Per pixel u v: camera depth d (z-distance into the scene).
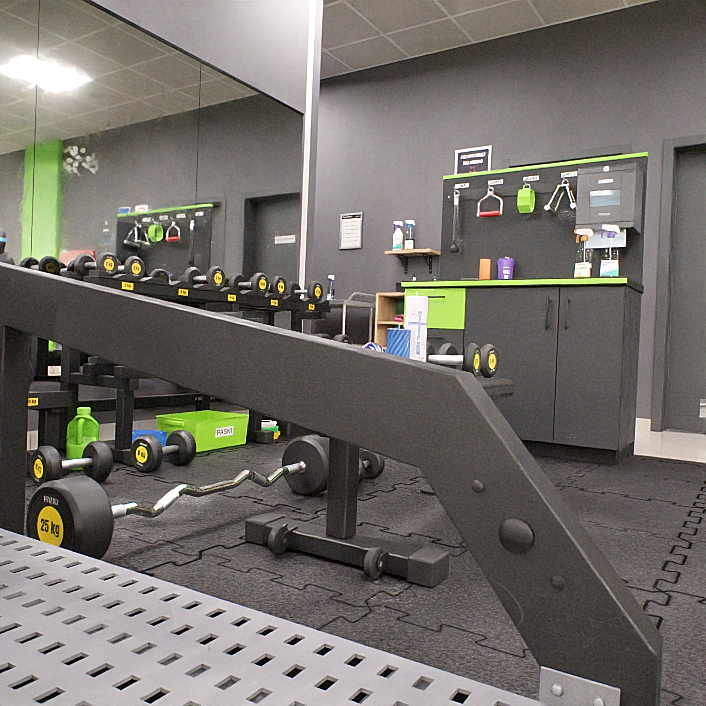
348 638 1.191
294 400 0.918
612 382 3.079
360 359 0.862
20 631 0.851
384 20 5.040
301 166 4.530
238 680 0.757
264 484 2.066
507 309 3.366
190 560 1.570
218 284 3.425
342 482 1.591
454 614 1.316
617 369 3.067
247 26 4.013
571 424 3.181
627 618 0.689
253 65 4.074
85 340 1.160
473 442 0.779
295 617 1.272
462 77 5.405
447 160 5.472
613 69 4.747
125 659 0.789
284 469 2.155
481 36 5.237
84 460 2.319
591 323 3.134
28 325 1.250
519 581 0.749
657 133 4.580
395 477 2.641
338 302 5.406
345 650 0.835
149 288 3.011
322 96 6.199
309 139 4.595
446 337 3.555
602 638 0.701
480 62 5.318
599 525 2.035
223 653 0.814
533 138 5.069
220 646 0.832
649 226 4.603
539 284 3.254
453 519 0.792
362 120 5.946
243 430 3.304
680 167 4.639
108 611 0.923
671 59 4.536
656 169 4.581
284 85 4.337
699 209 4.570
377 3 4.792
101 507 1.451
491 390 2.150
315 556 1.636
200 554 1.616
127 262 2.953
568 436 3.188
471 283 3.453
